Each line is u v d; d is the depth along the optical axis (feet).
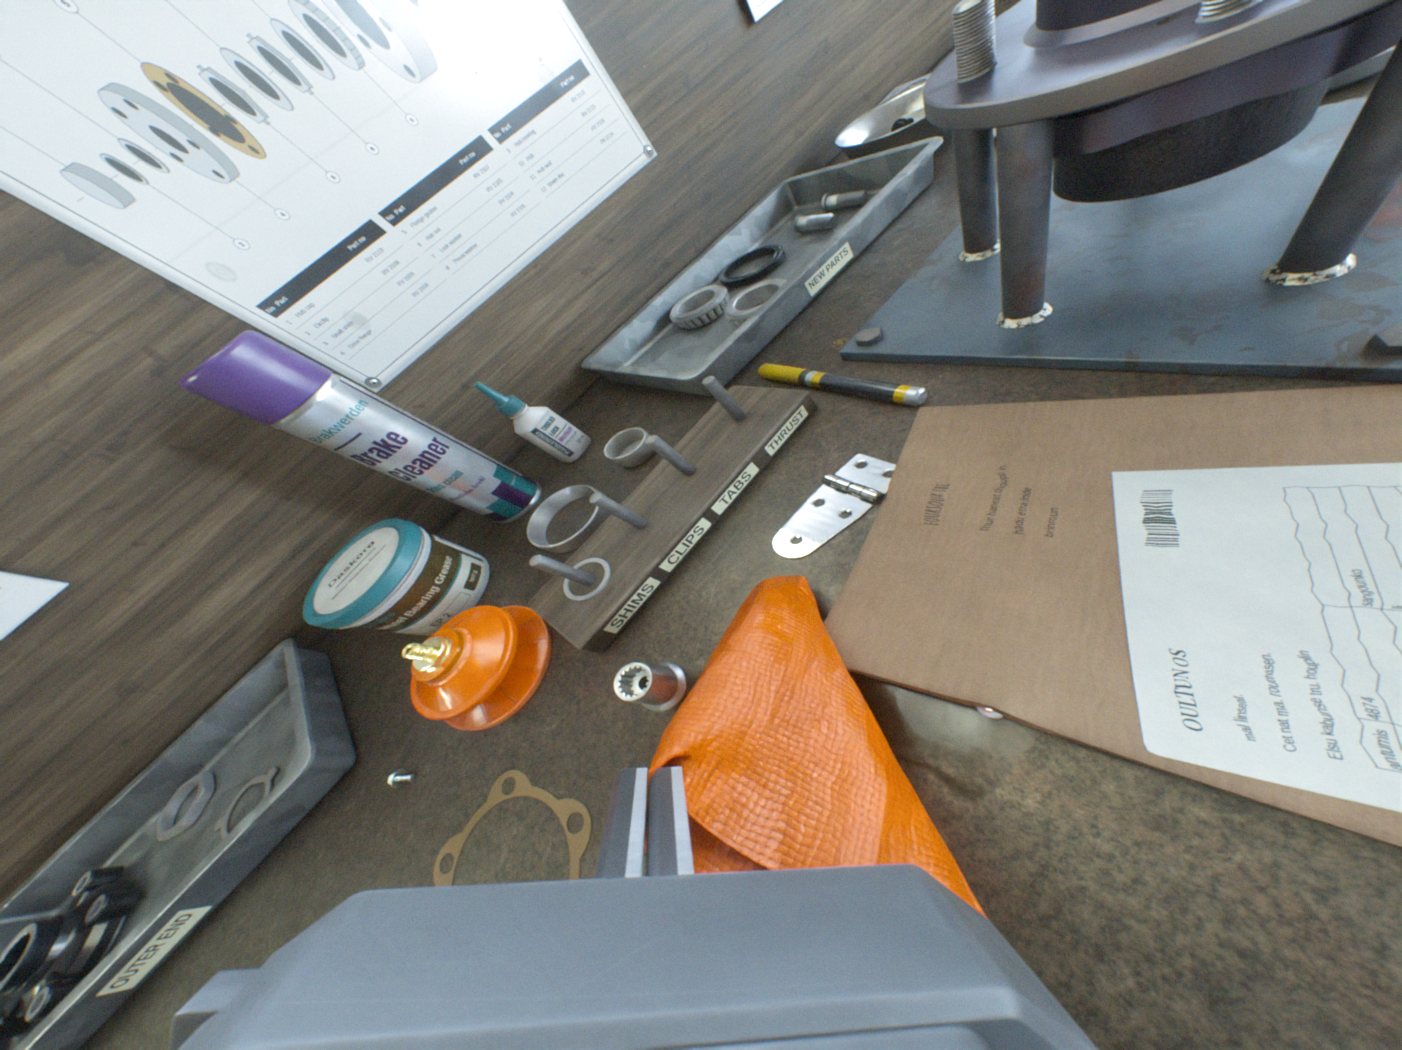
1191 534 0.595
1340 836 0.419
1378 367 0.597
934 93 0.736
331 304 1.206
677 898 0.233
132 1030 0.932
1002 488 0.751
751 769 0.464
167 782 1.346
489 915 0.220
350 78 1.059
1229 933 0.415
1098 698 0.520
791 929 0.216
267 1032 0.168
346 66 1.047
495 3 1.154
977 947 0.210
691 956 0.201
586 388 1.770
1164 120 0.619
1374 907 0.390
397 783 0.977
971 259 1.110
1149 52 0.513
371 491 1.460
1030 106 0.595
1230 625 0.525
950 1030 0.179
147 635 1.267
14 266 0.898
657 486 1.094
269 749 1.295
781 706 0.502
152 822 1.350
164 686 1.342
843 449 0.982
